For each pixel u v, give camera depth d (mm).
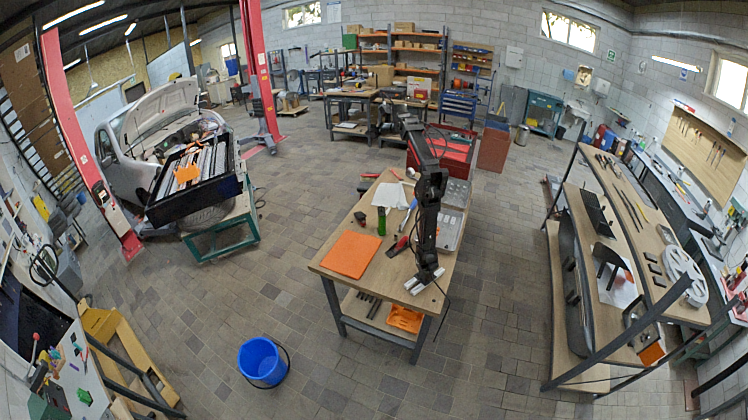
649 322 544
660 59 1385
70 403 290
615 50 2812
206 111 2980
